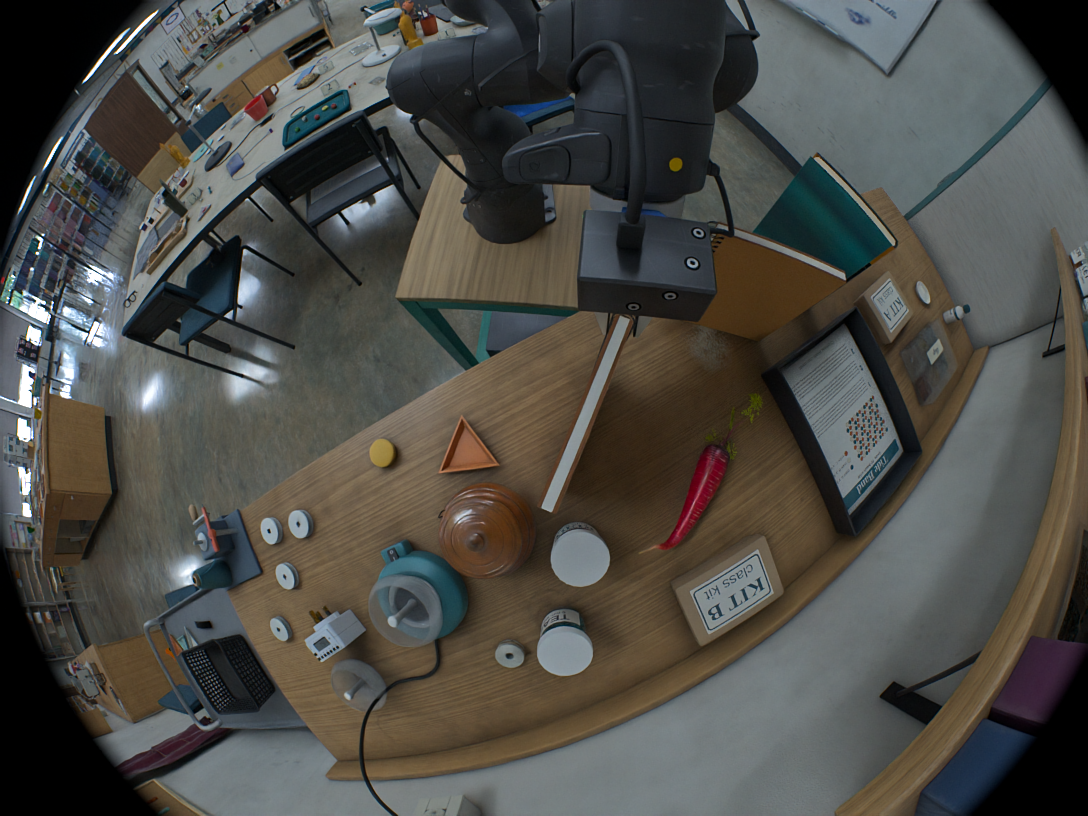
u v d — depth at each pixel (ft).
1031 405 0.763
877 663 0.679
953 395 1.629
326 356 4.616
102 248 5.185
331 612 1.409
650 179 0.567
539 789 0.880
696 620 1.332
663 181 0.569
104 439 3.784
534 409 1.614
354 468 1.549
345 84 2.755
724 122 5.644
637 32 0.354
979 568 0.583
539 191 1.836
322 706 1.275
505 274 2.046
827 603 1.187
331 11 8.160
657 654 1.414
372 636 1.397
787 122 4.680
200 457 4.266
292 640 1.354
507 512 1.209
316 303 4.767
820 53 2.899
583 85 0.501
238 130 2.738
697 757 0.786
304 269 4.883
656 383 1.643
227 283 3.203
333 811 0.673
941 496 1.111
